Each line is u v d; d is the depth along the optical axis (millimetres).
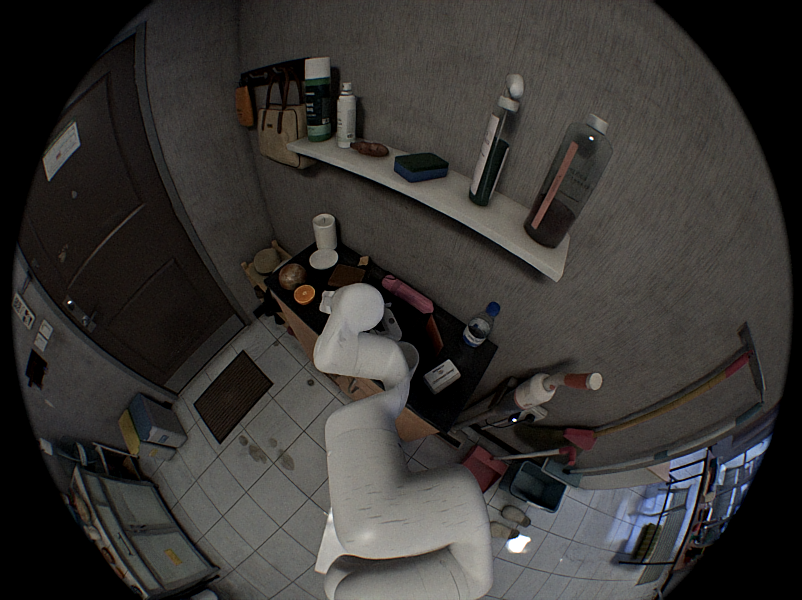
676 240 234
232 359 1458
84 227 303
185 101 463
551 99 259
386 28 291
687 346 289
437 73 337
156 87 291
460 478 179
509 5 152
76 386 340
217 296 1248
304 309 746
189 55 304
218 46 376
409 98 411
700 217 168
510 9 159
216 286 1207
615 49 108
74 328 340
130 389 775
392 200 655
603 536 818
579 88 212
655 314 339
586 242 389
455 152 450
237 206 1062
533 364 714
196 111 543
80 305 373
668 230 240
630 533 737
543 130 310
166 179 614
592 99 210
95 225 362
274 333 1623
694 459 957
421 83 370
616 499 1004
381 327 742
